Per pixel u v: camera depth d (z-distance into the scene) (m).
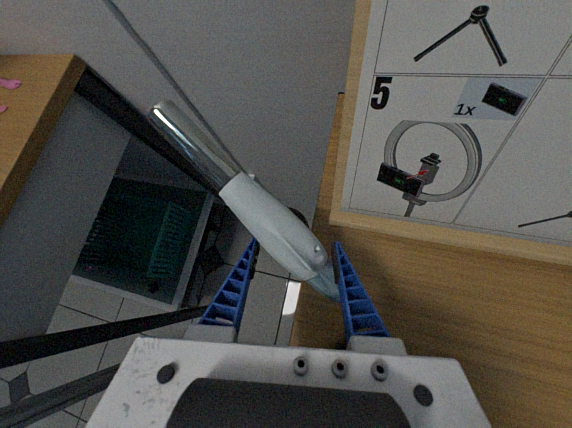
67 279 0.451
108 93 0.439
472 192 0.207
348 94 0.183
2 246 0.356
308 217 1.079
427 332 0.231
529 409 0.201
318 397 0.074
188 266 0.829
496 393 0.208
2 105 0.377
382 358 0.095
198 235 0.855
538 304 0.220
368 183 0.231
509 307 0.224
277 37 0.278
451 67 0.154
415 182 0.216
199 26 0.287
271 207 0.164
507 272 0.232
